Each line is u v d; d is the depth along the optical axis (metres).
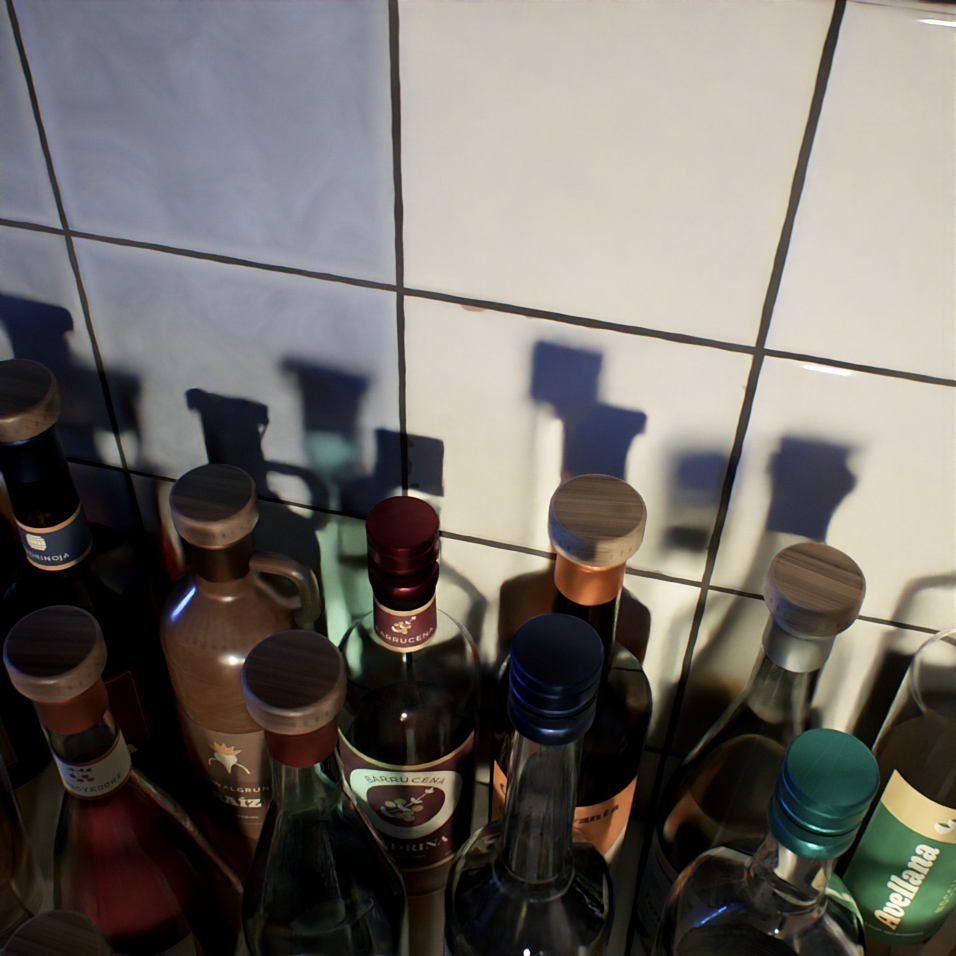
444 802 0.684
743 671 0.672
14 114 0.530
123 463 0.673
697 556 0.619
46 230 0.571
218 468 0.589
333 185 0.517
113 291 0.587
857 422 0.538
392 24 0.461
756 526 0.595
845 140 0.451
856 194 0.465
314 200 0.524
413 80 0.475
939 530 0.570
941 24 0.416
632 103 0.461
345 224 0.529
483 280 0.532
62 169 0.544
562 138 0.477
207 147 0.518
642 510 0.527
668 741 0.732
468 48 0.461
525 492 0.616
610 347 0.541
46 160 0.543
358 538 0.670
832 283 0.494
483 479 0.616
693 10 0.432
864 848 0.630
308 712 0.473
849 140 0.451
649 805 0.784
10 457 0.581
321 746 0.503
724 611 0.642
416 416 0.597
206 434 0.641
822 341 0.514
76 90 0.514
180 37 0.486
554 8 0.443
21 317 0.614
